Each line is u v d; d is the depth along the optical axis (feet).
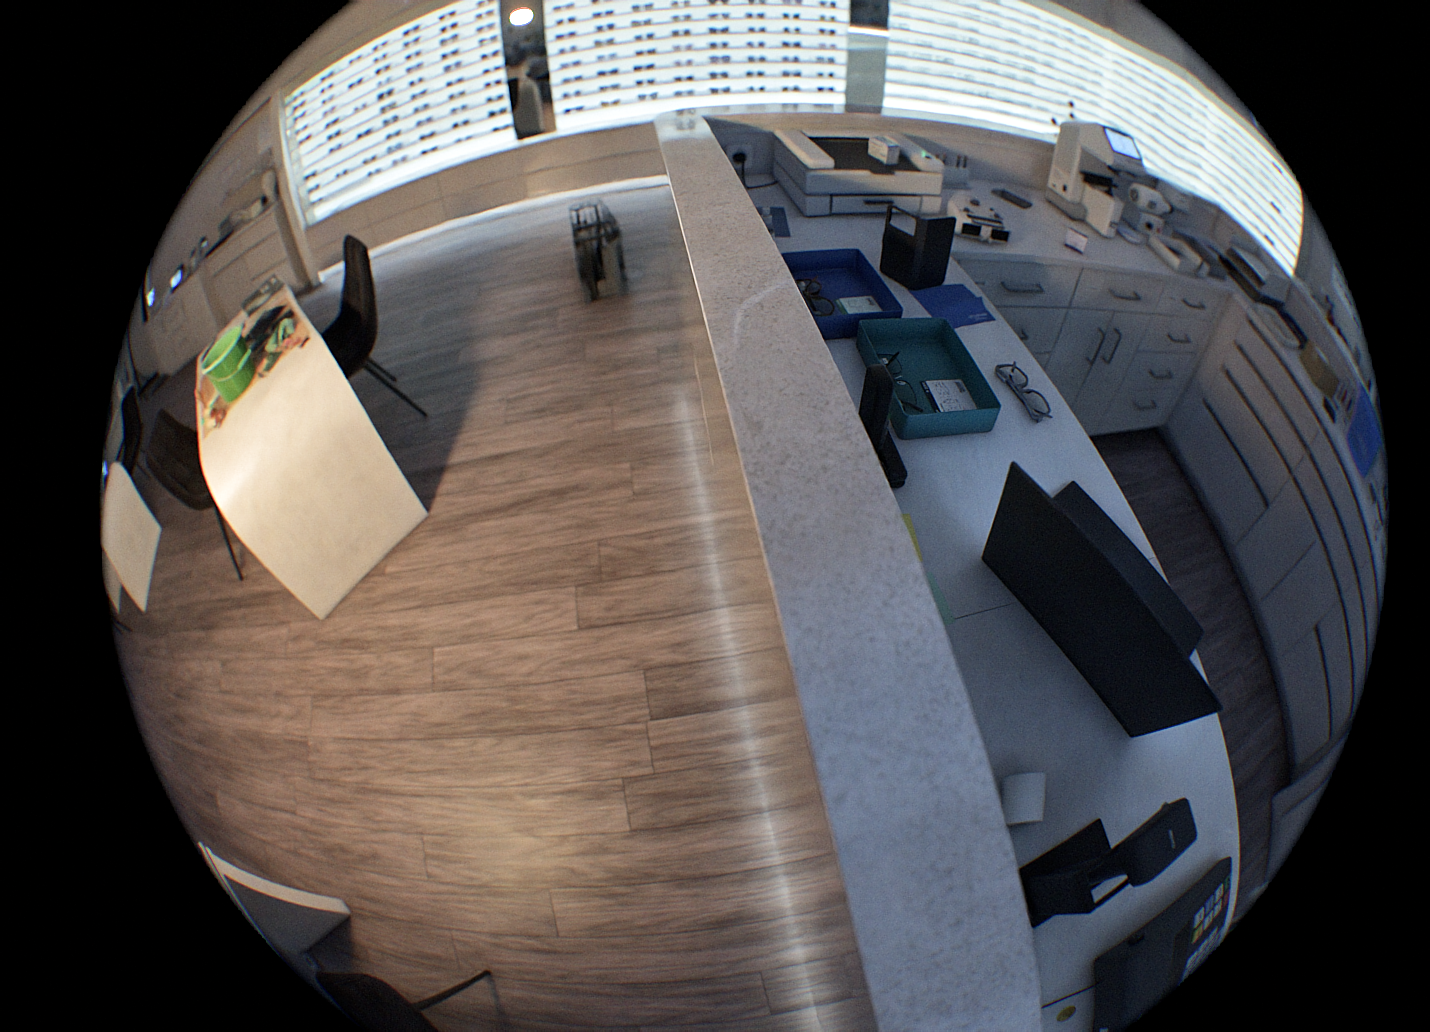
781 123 4.384
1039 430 2.858
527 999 3.143
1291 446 4.049
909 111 4.567
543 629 5.381
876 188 4.085
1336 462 3.149
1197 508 6.158
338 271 10.468
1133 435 6.925
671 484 6.401
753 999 3.321
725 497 3.105
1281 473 4.314
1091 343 5.117
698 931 3.735
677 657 5.237
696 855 4.158
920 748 1.278
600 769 4.594
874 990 0.906
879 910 1.040
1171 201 4.740
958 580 2.342
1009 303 4.568
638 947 3.617
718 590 5.644
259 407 3.991
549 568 5.783
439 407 7.262
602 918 3.765
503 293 8.906
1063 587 1.819
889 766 1.256
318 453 4.466
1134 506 6.187
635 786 4.514
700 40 8.903
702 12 8.274
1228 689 4.594
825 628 1.475
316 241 9.355
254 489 3.937
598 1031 3.011
